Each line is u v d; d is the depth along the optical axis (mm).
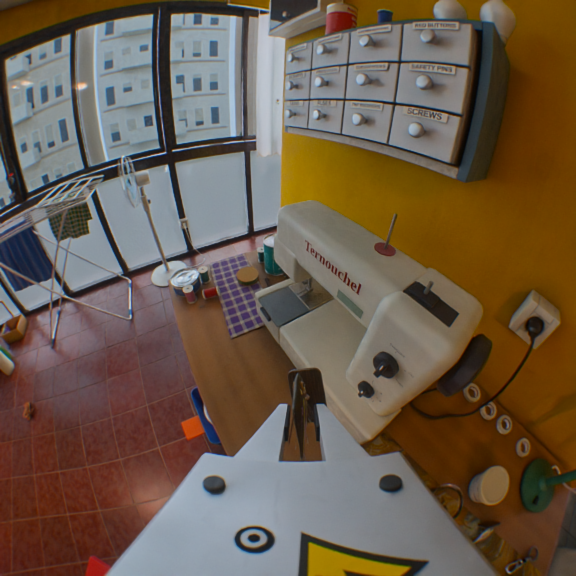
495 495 136
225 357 441
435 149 241
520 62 153
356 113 301
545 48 96
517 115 211
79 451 510
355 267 267
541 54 110
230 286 619
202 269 606
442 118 213
